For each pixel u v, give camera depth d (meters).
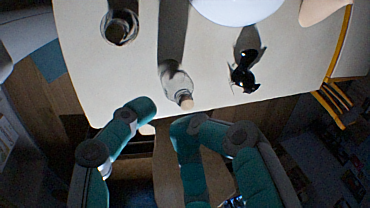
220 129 0.088
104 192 0.069
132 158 0.817
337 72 0.394
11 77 0.618
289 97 1.695
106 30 0.095
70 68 0.183
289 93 0.380
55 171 1.256
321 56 0.332
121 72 0.216
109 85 0.222
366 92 1.826
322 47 0.311
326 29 0.276
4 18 0.096
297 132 2.499
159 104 0.274
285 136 2.357
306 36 0.274
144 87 0.244
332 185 1.515
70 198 0.056
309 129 2.559
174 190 0.506
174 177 0.541
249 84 0.252
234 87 0.303
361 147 2.044
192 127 0.110
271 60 0.288
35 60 0.453
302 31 0.262
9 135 0.646
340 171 1.717
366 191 1.250
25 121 0.840
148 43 0.203
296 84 0.367
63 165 1.256
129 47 0.197
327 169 1.800
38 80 0.735
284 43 0.270
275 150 2.142
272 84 0.334
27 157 0.906
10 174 0.722
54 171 1.237
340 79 0.436
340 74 0.412
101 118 0.252
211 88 0.287
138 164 0.859
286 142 2.259
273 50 0.273
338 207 1.203
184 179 0.126
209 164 0.601
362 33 0.318
